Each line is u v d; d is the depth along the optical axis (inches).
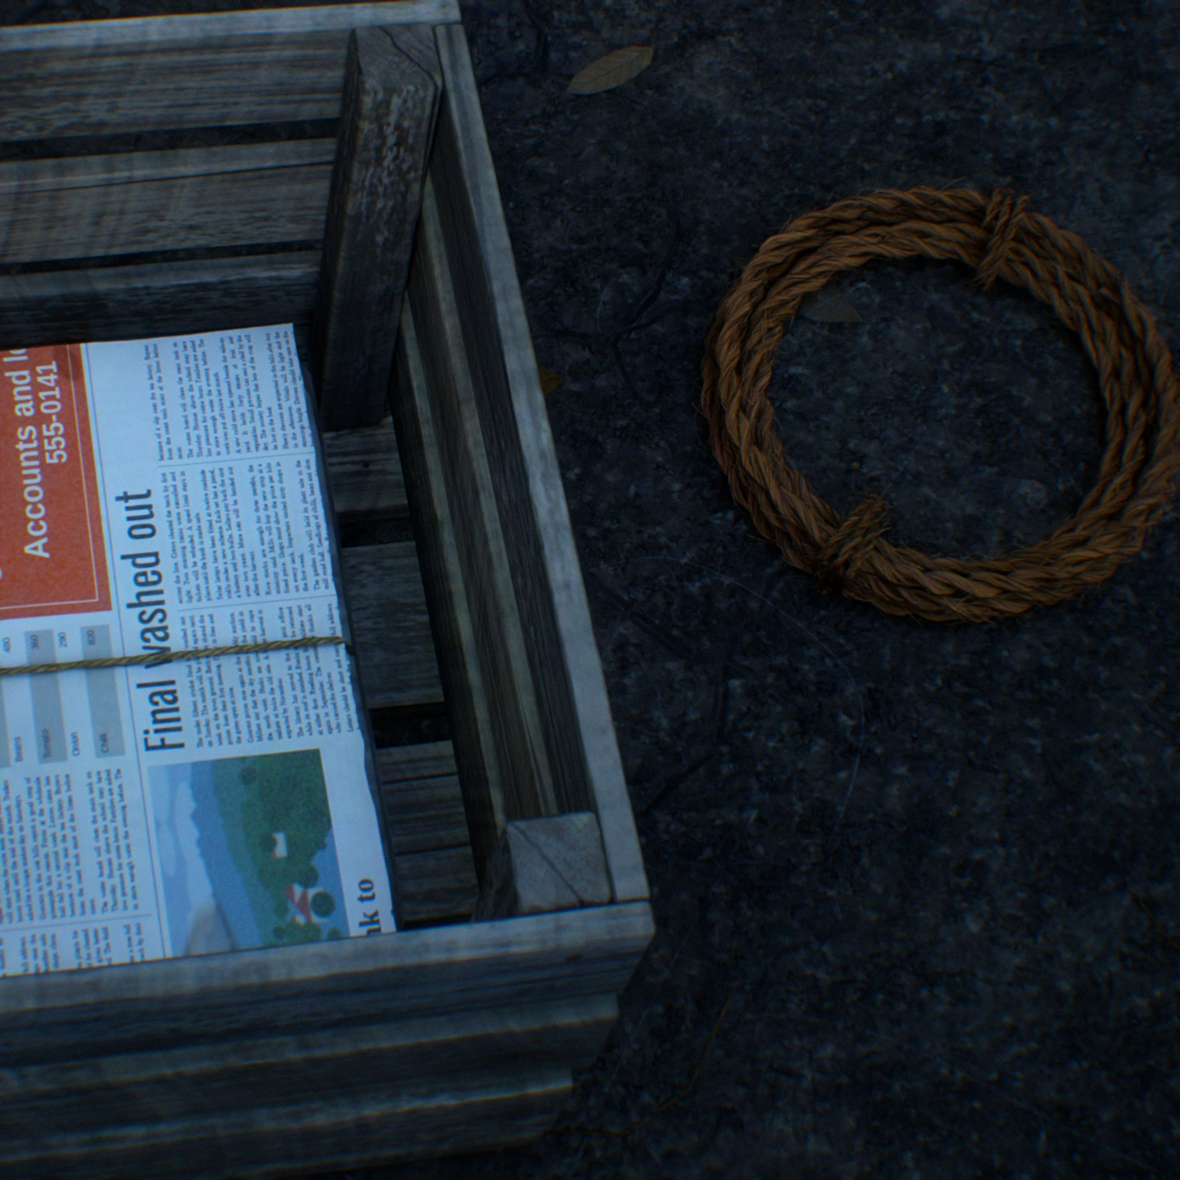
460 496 37.30
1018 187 48.04
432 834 39.91
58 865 35.35
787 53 48.90
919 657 42.99
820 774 41.73
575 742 31.58
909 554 42.91
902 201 46.25
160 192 38.54
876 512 42.72
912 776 41.91
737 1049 39.31
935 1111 39.19
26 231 38.77
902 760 42.03
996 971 40.43
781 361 45.50
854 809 41.50
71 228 38.91
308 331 42.51
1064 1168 38.97
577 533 43.33
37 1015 28.92
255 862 35.75
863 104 48.53
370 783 37.13
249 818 36.07
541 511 32.69
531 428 33.26
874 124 48.33
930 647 43.10
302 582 38.09
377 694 40.95
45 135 36.87
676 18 48.98
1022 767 42.23
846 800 41.56
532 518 32.82
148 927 35.09
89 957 34.75
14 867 35.26
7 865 35.26
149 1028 29.95
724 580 43.24
